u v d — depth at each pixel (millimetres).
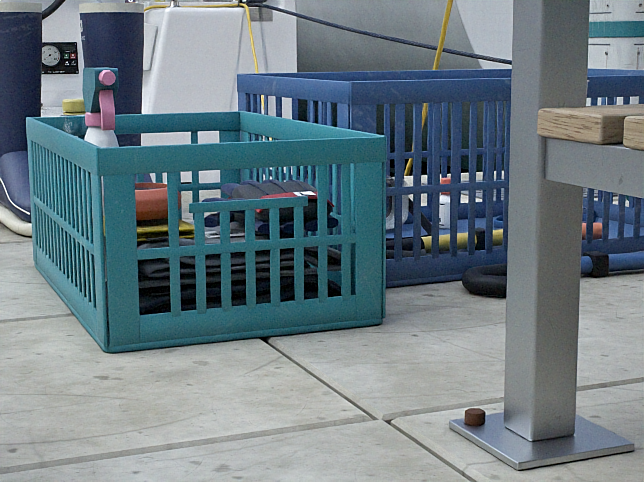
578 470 800
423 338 1158
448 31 4554
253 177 1579
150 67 4268
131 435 876
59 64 5279
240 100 1658
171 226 1106
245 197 1213
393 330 1190
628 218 1806
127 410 935
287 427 893
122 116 1546
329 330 1192
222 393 979
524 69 807
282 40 4376
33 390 990
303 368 1075
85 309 1188
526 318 828
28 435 877
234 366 1060
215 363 1070
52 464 823
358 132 1230
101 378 1025
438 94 1376
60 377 1028
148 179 1886
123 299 1099
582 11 793
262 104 4129
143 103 4301
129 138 1944
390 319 1237
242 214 1225
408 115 5559
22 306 1304
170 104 4248
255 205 1134
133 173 1083
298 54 6015
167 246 1141
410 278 1401
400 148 1367
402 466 808
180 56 4234
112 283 1093
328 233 1341
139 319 1109
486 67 4509
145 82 4317
